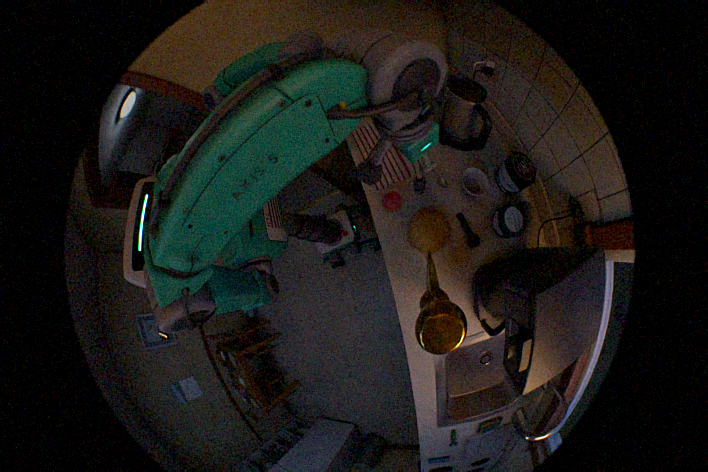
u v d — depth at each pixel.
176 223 0.062
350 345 1.559
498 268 0.348
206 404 0.932
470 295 0.416
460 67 0.277
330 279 1.652
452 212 0.443
